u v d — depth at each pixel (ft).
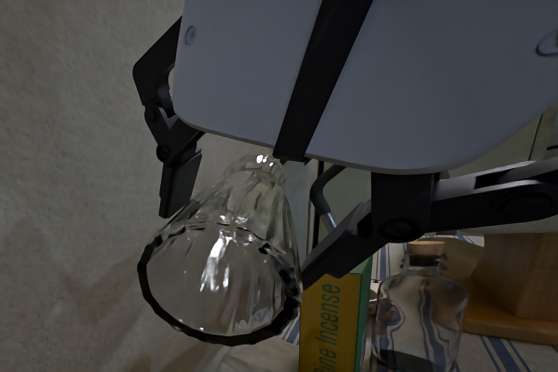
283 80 0.236
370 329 0.746
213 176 1.272
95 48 0.703
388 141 0.213
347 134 0.229
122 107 0.795
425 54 0.173
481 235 2.441
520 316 0.626
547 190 0.192
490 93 0.166
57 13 0.616
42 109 0.613
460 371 0.555
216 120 0.310
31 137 0.601
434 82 0.178
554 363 0.534
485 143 0.183
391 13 0.171
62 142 0.660
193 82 0.302
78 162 0.701
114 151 0.790
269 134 0.277
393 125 0.205
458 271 0.911
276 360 0.685
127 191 0.848
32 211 0.621
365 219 0.288
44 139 0.624
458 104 0.177
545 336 0.576
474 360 0.576
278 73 0.235
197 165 0.478
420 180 0.228
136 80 0.410
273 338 0.779
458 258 1.015
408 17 0.168
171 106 0.418
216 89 0.286
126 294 0.895
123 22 0.765
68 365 0.745
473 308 0.694
